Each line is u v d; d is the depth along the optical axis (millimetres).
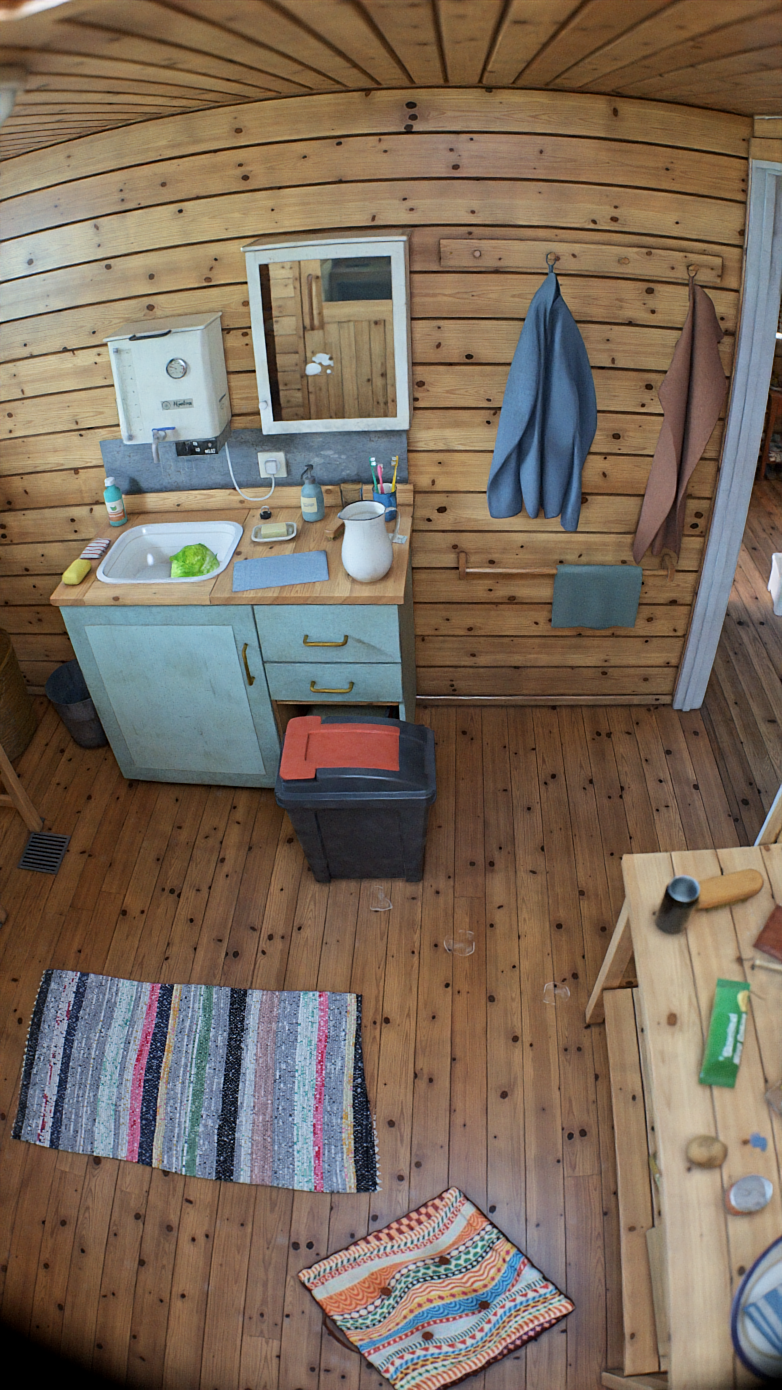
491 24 763
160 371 1915
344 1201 1398
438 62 1165
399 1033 1806
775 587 3326
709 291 1906
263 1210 1360
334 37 830
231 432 2201
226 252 1875
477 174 1741
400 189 1772
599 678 2777
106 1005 1809
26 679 2870
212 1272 1192
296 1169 1461
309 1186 1424
